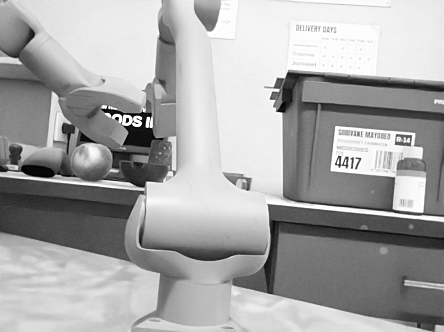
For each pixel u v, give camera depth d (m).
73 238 1.443
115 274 0.571
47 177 0.829
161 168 0.769
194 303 0.333
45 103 1.448
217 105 1.415
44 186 0.728
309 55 1.391
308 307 0.503
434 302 0.678
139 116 1.318
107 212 0.750
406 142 0.782
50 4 1.477
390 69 1.370
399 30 1.372
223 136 1.410
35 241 0.751
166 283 0.344
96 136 0.702
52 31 1.473
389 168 0.787
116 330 0.372
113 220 1.433
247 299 0.512
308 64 1.390
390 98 0.776
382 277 0.686
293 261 0.699
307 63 1.390
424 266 0.681
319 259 0.696
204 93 0.438
